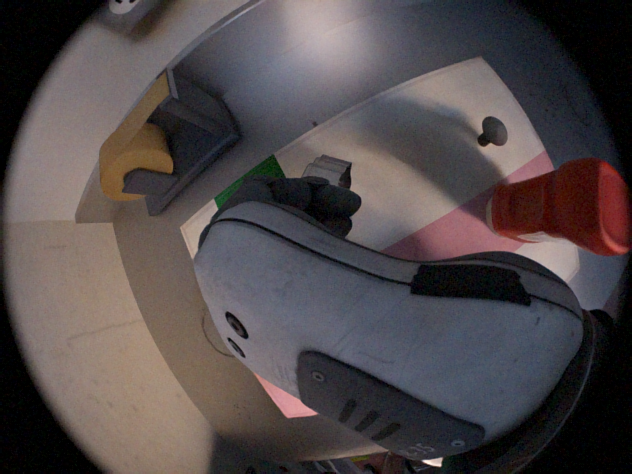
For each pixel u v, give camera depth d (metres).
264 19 0.165
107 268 0.319
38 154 0.102
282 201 0.101
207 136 0.246
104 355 0.228
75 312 0.209
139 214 0.316
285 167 0.242
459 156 0.195
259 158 0.251
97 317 0.253
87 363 0.185
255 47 0.205
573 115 0.126
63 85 0.074
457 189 0.199
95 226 0.319
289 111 0.239
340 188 0.105
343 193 0.101
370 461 1.122
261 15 0.157
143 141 0.183
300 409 0.258
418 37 0.190
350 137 0.223
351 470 0.334
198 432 0.296
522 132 0.168
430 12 0.176
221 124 0.221
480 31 0.159
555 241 0.090
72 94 0.097
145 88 0.179
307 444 0.263
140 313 0.353
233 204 0.071
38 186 0.133
